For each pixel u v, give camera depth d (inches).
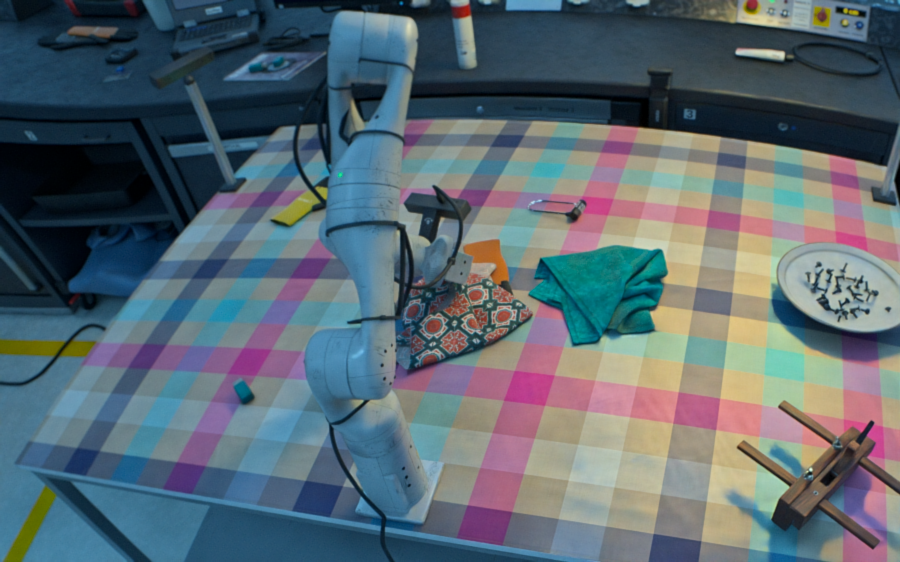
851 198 60.13
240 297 53.52
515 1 76.97
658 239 55.86
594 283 51.40
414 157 63.71
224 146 73.65
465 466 44.40
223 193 62.71
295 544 71.84
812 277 53.05
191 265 56.46
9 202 87.01
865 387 47.90
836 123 64.31
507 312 50.56
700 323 50.76
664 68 61.11
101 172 94.62
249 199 61.59
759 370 48.48
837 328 48.43
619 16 75.94
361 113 70.87
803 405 46.95
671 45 70.40
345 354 31.50
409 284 36.61
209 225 59.70
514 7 77.34
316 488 43.67
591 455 44.78
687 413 46.49
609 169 61.57
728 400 47.08
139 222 96.42
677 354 49.15
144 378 49.26
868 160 68.20
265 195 61.73
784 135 67.38
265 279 54.55
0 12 83.44
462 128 66.59
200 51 51.39
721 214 57.89
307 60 71.59
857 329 48.43
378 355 31.97
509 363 48.74
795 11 73.48
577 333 49.96
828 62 69.63
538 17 76.01
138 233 95.88
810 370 48.58
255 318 52.04
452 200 42.05
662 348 49.44
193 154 74.74
